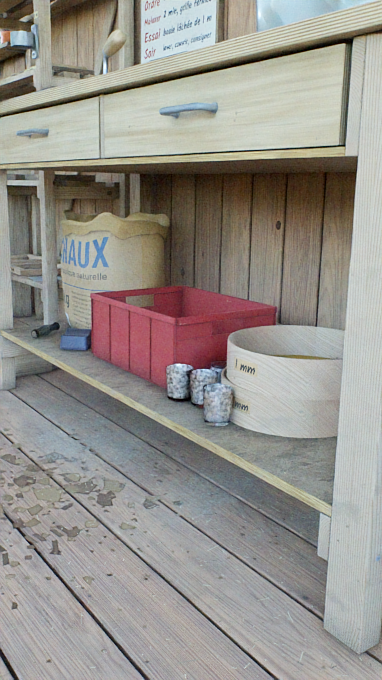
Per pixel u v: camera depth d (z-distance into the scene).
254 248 1.908
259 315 1.534
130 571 1.116
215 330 1.765
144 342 1.515
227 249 2.011
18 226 3.145
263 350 1.442
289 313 1.818
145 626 0.974
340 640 0.952
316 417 1.187
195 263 2.159
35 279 2.423
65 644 0.936
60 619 0.989
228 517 1.306
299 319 1.789
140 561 1.146
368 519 0.881
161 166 1.398
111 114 1.319
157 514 1.313
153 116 1.195
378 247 0.815
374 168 0.806
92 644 0.937
